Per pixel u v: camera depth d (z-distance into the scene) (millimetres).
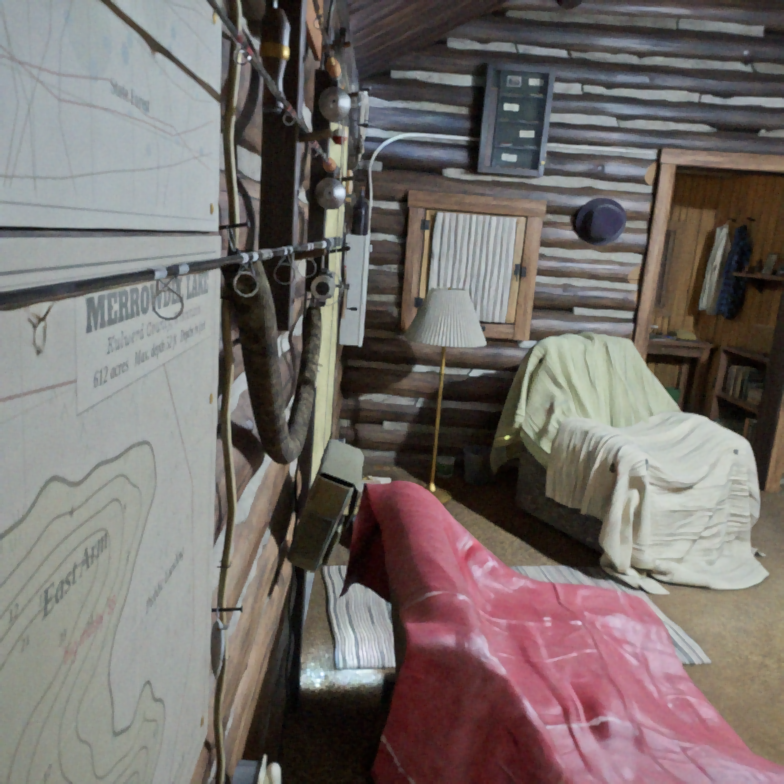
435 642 1318
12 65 309
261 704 1545
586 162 4329
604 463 3315
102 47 402
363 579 2310
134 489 495
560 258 4454
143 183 483
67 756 414
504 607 2119
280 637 1816
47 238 341
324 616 2802
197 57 597
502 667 1334
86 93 385
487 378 4620
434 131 4287
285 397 1447
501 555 3470
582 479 3438
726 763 1596
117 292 436
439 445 4682
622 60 4228
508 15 4176
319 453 3071
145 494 521
